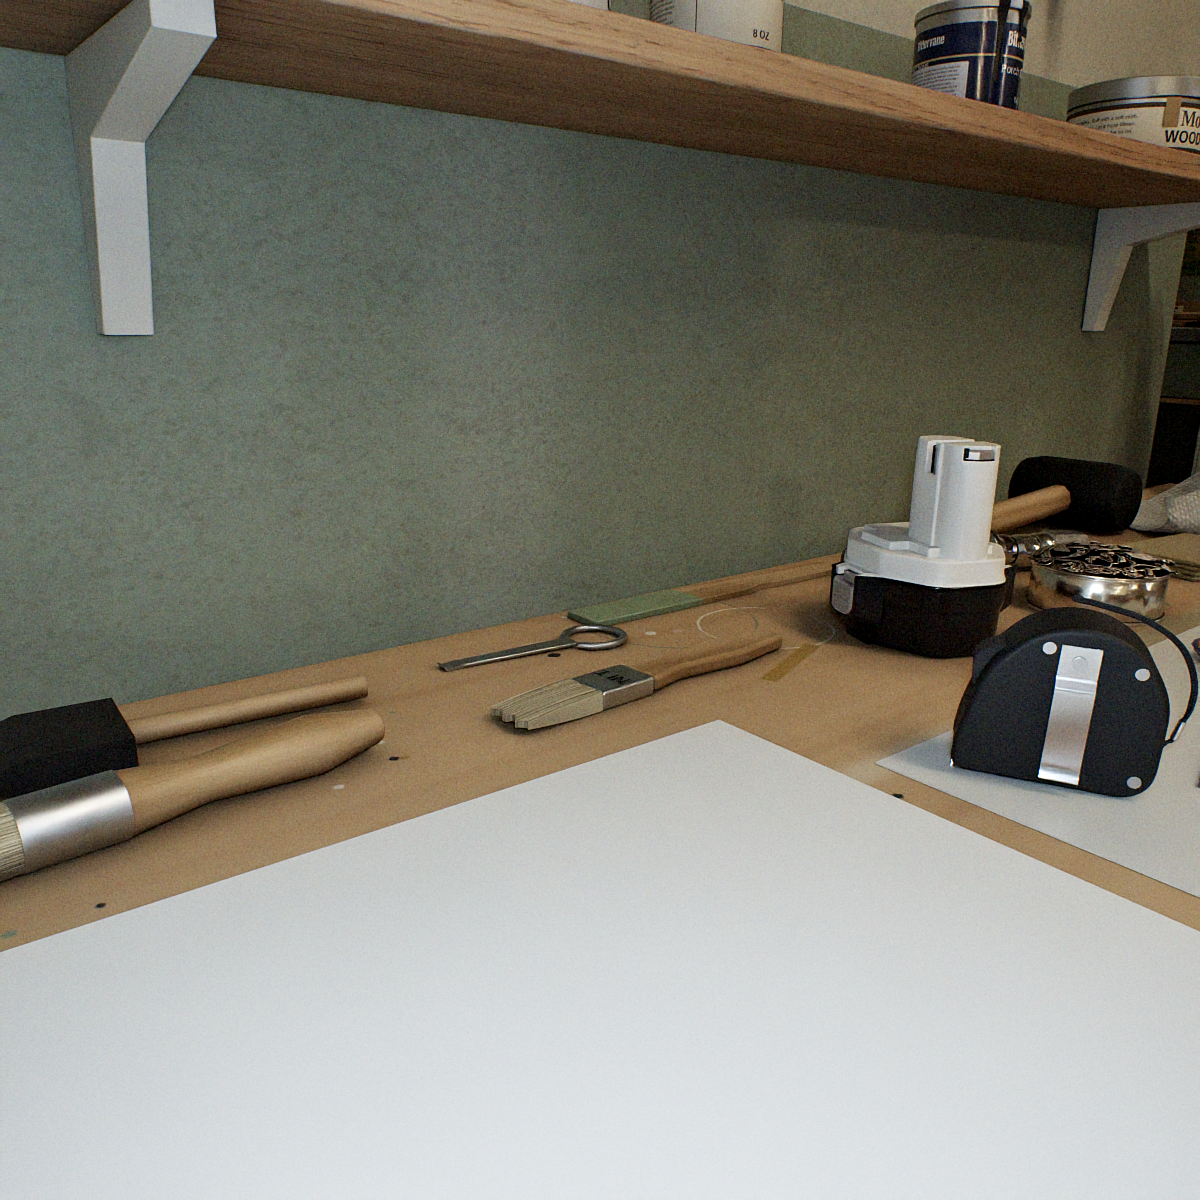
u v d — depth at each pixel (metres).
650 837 0.344
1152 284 1.086
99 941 0.284
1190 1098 0.231
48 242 0.442
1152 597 0.605
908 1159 0.213
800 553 0.815
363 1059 0.240
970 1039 0.249
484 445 0.606
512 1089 0.231
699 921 0.296
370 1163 0.211
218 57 0.427
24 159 0.430
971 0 0.640
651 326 0.666
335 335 0.533
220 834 0.355
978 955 0.282
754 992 0.266
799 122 0.557
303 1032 0.249
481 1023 0.253
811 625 0.601
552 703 0.453
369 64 0.437
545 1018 0.255
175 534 0.504
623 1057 0.242
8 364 0.443
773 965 0.277
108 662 0.498
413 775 0.401
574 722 0.455
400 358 0.559
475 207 0.567
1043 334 0.971
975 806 0.381
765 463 0.765
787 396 0.764
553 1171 0.209
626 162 0.624
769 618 0.615
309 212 0.510
